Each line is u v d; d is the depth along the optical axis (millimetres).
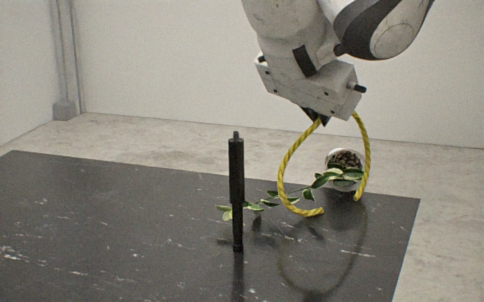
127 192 1206
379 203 1143
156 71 1575
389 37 760
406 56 1371
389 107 1417
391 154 1361
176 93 1576
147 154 1388
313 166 1309
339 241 1020
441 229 1053
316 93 950
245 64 1494
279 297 880
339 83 915
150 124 1573
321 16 863
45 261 980
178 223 1087
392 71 1390
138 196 1189
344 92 928
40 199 1185
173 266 960
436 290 891
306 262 963
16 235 1059
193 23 1504
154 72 1578
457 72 1347
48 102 1597
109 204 1160
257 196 1180
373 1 743
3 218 1117
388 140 1439
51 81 1600
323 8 817
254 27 840
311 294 886
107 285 916
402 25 756
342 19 771
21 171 1310
